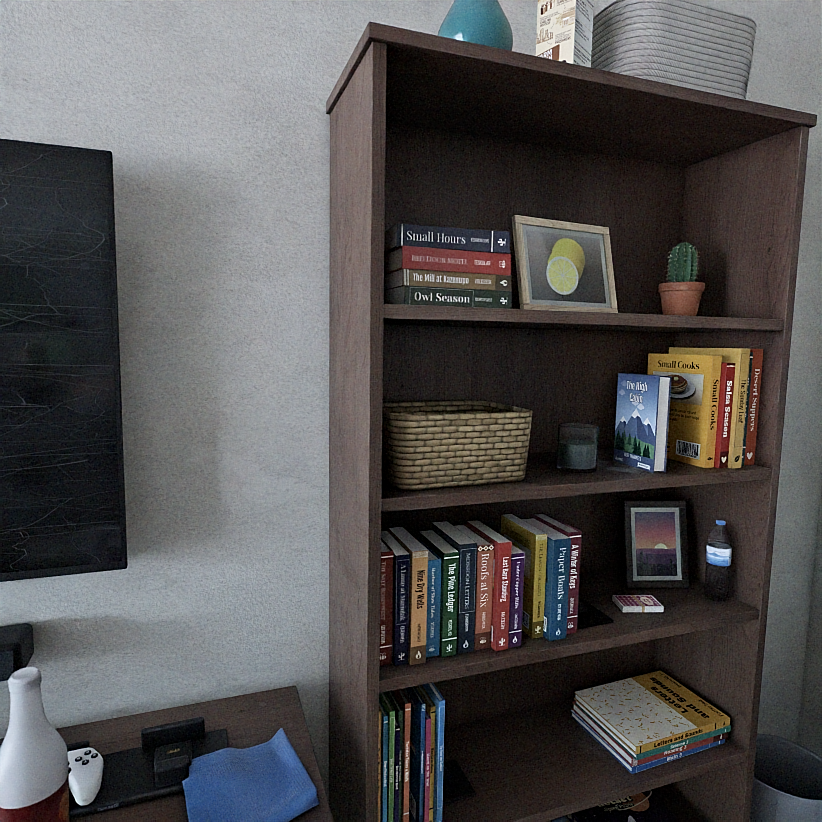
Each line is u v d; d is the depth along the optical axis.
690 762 1.253
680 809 1.474
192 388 1.111
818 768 1.536
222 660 1.186
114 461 0.990
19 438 0.940
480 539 1.089
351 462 1.021
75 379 0.957
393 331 1.210
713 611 1.241
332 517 1.181
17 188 0.903
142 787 0.890
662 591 1.338
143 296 1.065
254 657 1.207
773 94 1.511
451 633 1.043
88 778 0.860
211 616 1.169
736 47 1.110
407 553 1.002
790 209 1.168
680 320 1.097
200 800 0.867
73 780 0.858
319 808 0.875
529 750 1.282
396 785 1.027
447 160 1.210
